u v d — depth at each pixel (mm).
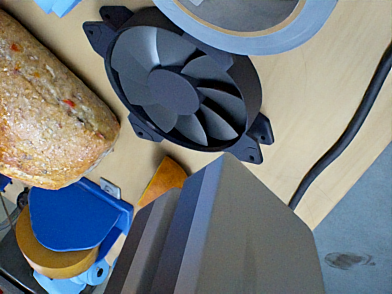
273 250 56
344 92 289
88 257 582
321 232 2083
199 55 316
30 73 388
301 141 345
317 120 320
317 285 60
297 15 210
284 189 402
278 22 222
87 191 610
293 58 290
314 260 64
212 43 252
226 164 59
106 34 326
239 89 301
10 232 2356
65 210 592
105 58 348
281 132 349
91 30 336
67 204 596
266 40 231
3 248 2304
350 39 257
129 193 577
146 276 51
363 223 1869
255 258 52
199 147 378
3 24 388
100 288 2330
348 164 336
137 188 554
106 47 338
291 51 287
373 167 1598
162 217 59
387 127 290
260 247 54
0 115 385
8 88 381
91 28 329
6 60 380
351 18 246
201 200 54
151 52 329
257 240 54
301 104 317
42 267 561
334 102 300
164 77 332
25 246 569
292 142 351
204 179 58
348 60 269
